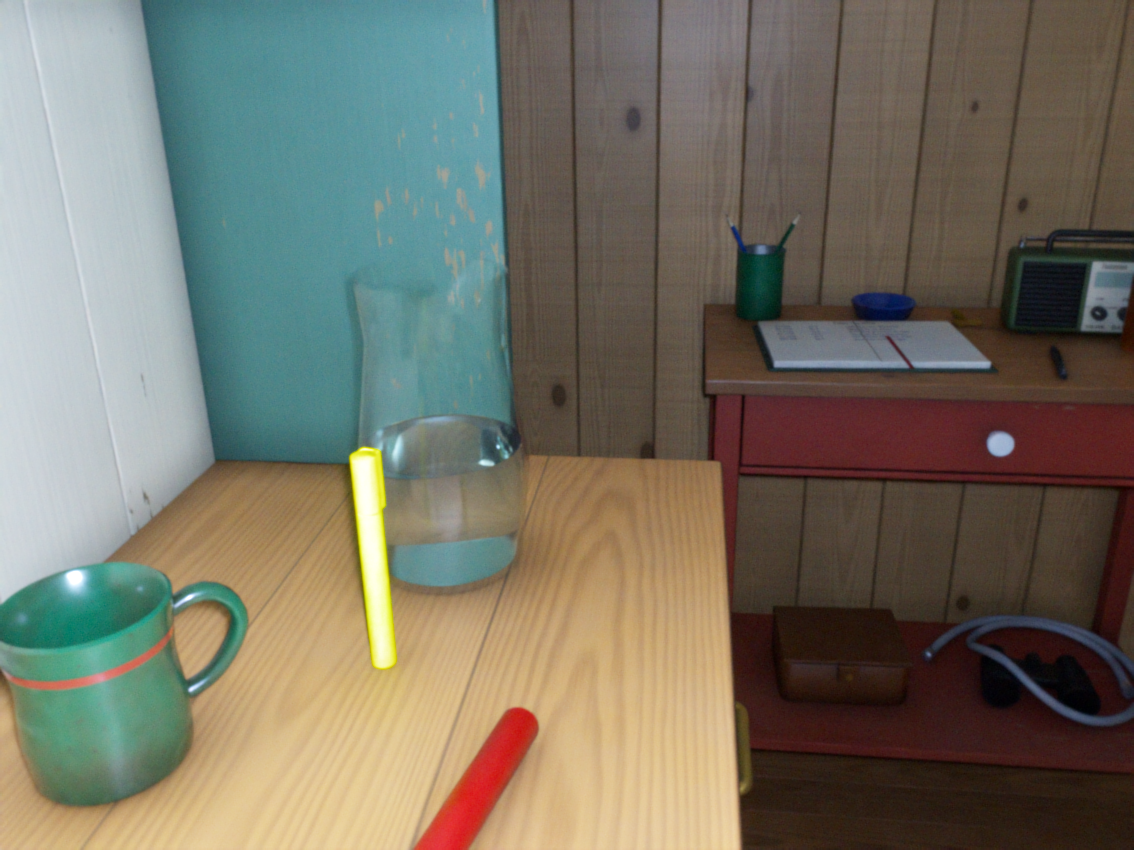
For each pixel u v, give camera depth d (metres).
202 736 0.553
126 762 0.497
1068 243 1.558
